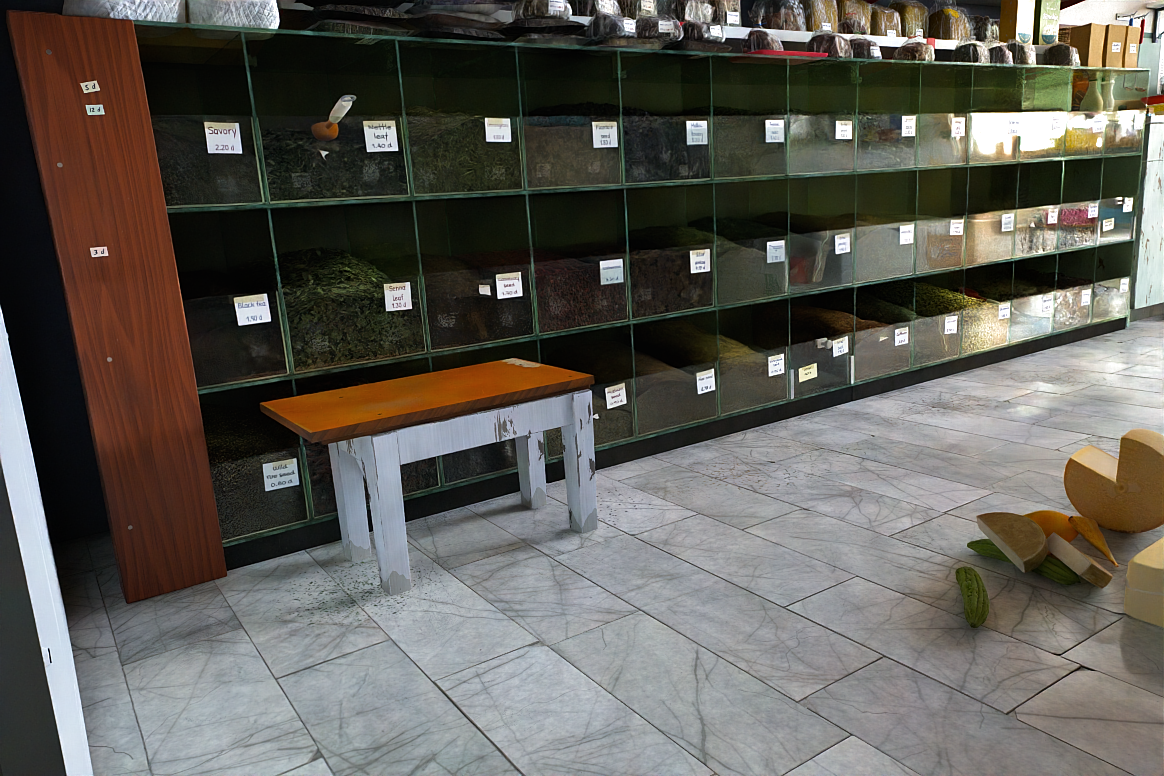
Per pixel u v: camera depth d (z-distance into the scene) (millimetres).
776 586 1437
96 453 1510
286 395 2035
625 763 1015
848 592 1401
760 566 1517
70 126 1387
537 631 1339
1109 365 2875
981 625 1278
